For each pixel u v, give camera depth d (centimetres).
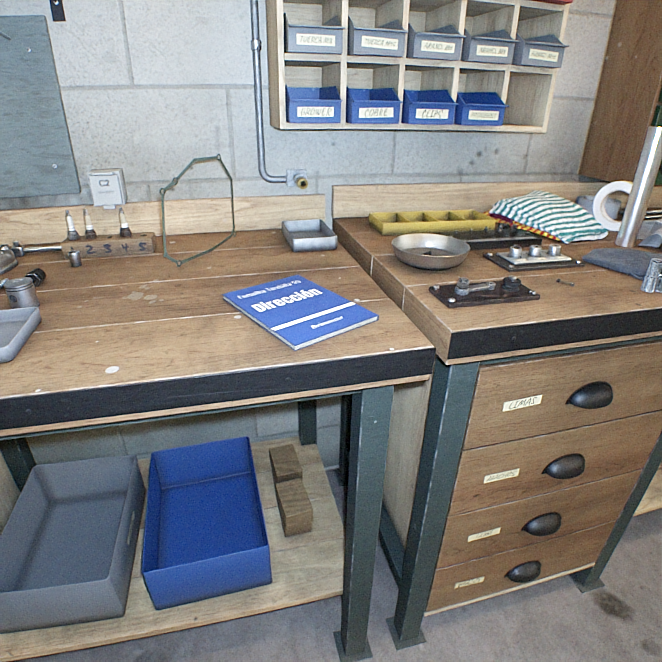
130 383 50.1
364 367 56.7
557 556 103.8
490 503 85.5
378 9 91.7
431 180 115.4
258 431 140.1
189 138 96.8
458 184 115.6
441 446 73.9
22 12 78.8
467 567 95.1
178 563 101.2
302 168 106.0
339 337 60.2
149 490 103.8
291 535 108.7
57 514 112.0
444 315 62.2
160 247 95.2
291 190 107.8
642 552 125.7
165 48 87.8
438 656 101.7
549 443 81.3
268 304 67.4
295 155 104.2
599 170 117.1
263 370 53.2
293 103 81.4
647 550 126.2
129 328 61.7
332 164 107.3
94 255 88.9
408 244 85.9
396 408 105.4
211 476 124.2
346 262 87.7
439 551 89.5
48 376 50.7
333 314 64.6
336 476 152.6
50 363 53.2
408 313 71.5
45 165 89.5
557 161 121.7
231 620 108.7
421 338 60.3
